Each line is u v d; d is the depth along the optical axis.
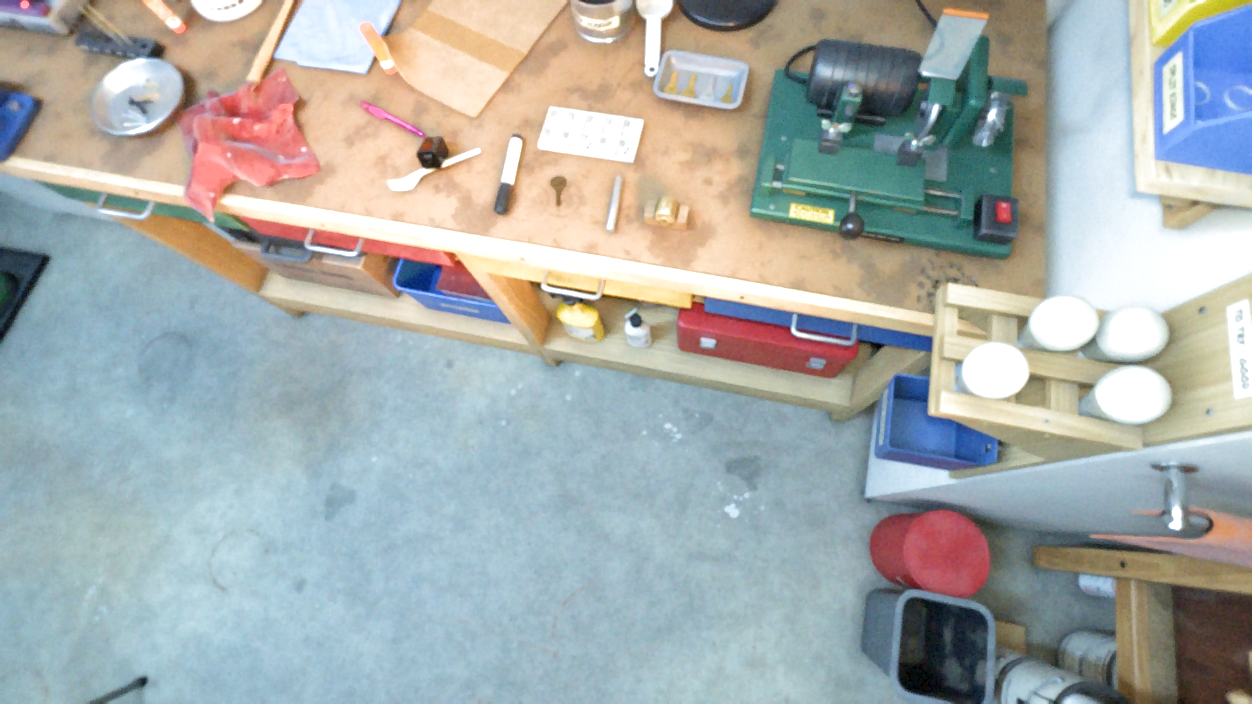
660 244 0.817
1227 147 0.423
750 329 1.311
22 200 1.817
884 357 1.223
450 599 1.531
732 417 1.646
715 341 1.349
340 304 1.582
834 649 1.457
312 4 0.980
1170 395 0.544
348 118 0.907
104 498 1.650
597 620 1.501
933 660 1.386
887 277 0.789
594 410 1.668
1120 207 0.724
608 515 1.579
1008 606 1.469
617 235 0.824
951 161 0.805
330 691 1.476
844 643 1.460
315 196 0.866
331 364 1.744
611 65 0.916
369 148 0.888
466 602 1.527
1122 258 0.703
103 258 1.888
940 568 1.272
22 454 1.699
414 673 1.480
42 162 0.906
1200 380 0.539
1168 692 1.112
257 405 1.715
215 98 0.887
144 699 1.489
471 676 1.473
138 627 1.542
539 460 1.632
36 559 1.607
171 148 0.904
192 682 1.496
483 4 0.960
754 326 1.313
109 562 1.596
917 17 0.921
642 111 0.887
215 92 0.920
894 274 0.789
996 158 0.804
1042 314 0.588
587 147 0.865
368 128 0.899
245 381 1.739
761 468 1.600
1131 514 0.973
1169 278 0.622
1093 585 1.425
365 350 1.753
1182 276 0.605
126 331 1.806
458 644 1.497
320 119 0.909
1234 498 0.718
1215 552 0.667
